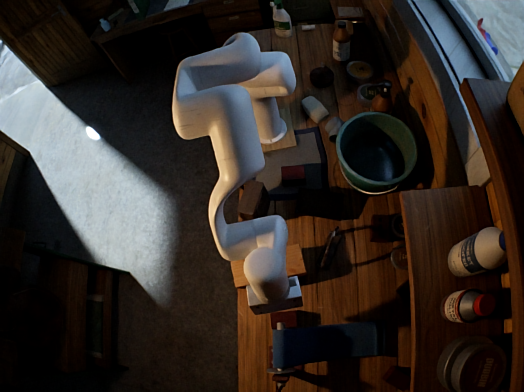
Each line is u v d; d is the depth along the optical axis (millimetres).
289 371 669
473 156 517
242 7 1926
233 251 563
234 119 484
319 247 918
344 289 856
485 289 430
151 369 1657
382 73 1129
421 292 458
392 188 794
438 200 512
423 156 870
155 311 1811
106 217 2148
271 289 530
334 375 758
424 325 434
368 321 791
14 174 2473
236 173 513
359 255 886
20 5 1773
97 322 1605
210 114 483
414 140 796
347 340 781
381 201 936
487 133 216
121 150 2371
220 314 1746
